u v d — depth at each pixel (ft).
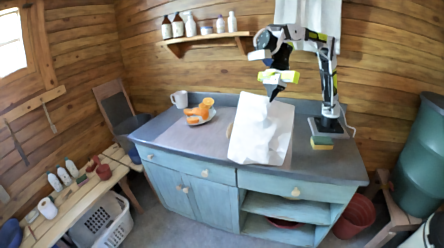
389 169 2.977
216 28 3.220
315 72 2.912
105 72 4.115
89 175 3.357
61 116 3.041
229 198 2.782
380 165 3.084
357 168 1.798
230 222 3.206
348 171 1.789
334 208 2.372
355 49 2.403
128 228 3.575
